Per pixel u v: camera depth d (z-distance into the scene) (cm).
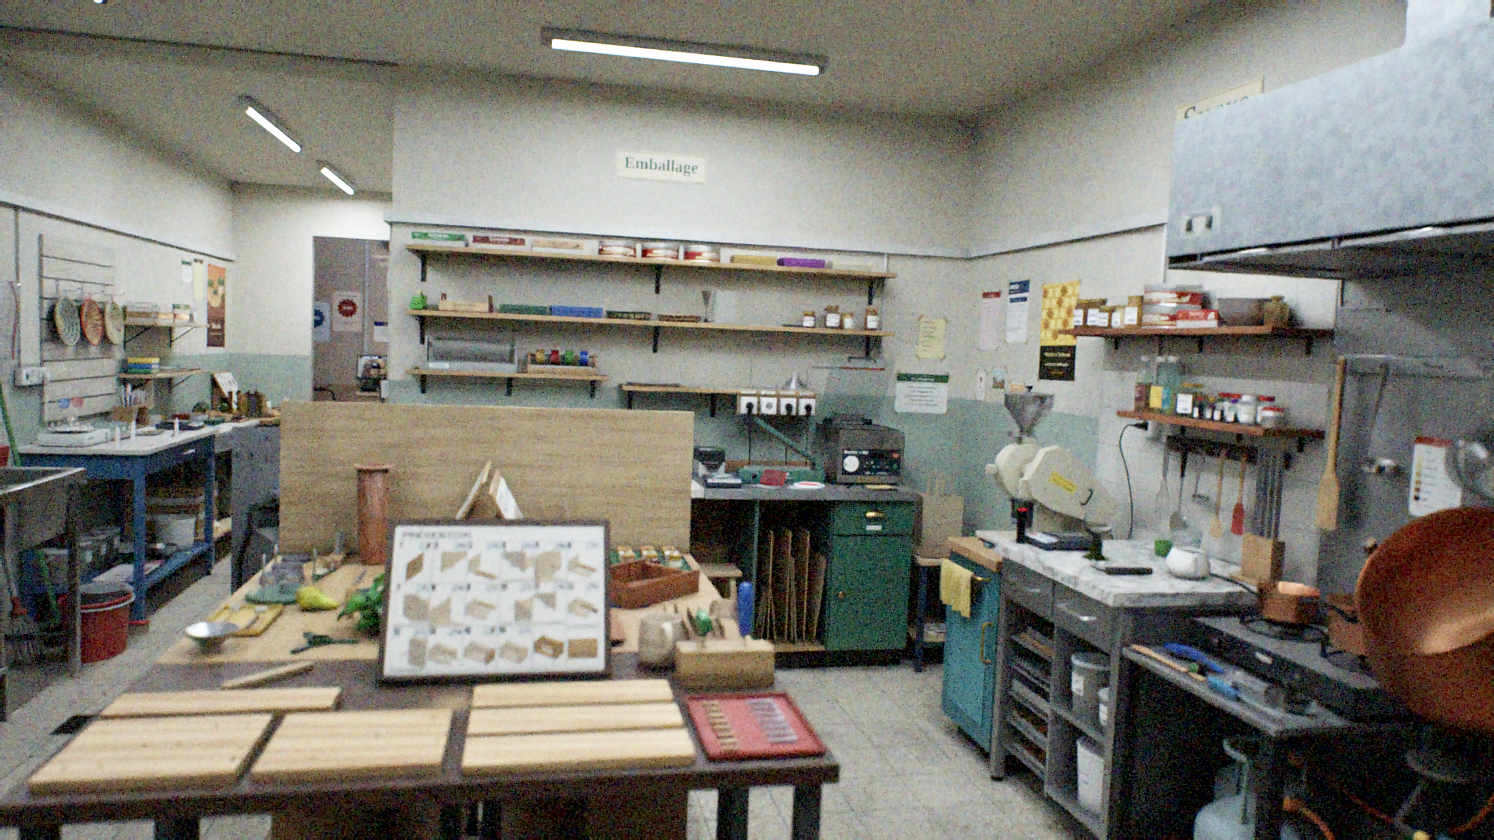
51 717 385.7
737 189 514.7
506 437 309.4
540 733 169.4
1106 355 412.2
